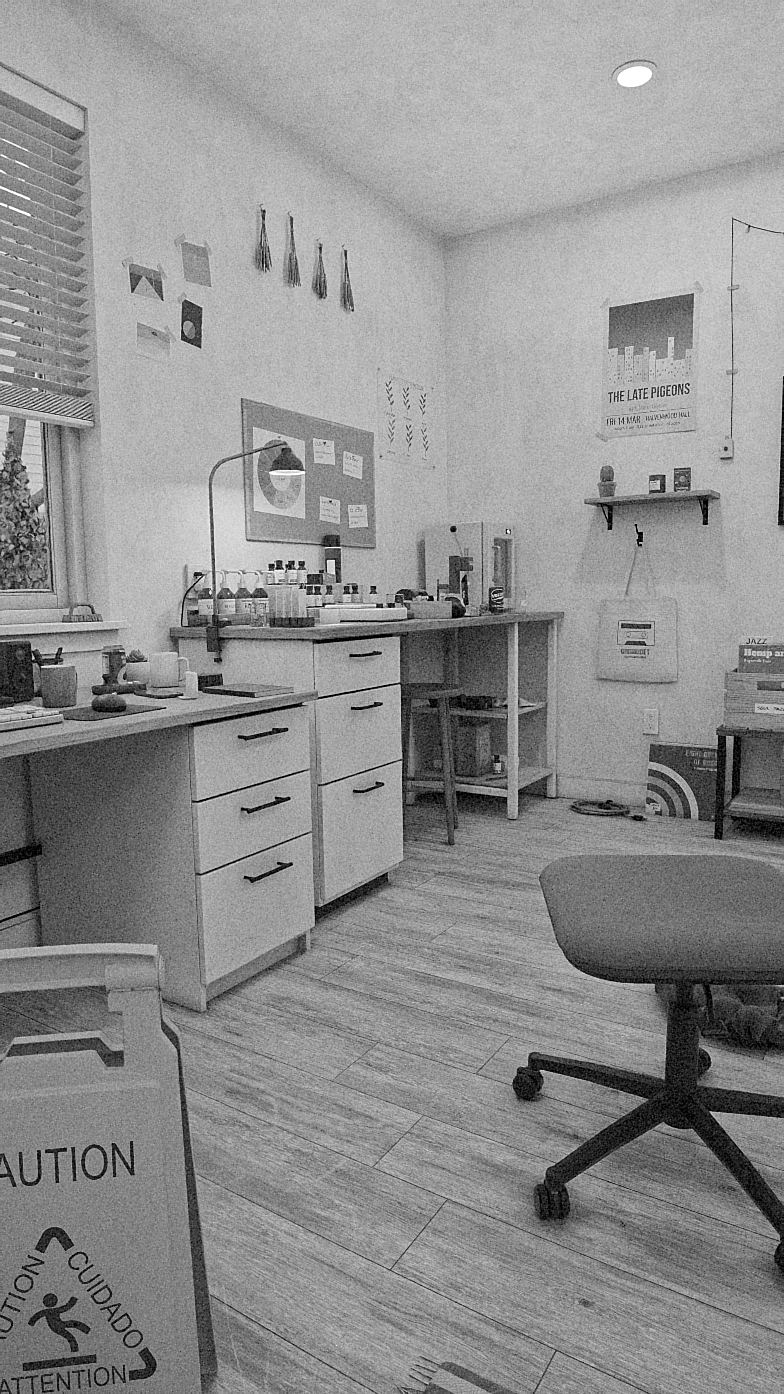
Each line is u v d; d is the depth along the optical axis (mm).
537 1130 1536
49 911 2306
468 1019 1953
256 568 3081
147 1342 825
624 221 3620
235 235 2895
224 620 2582
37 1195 818
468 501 4188
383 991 2102
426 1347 1082
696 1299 1145
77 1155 826
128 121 2485
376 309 3640
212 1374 1045
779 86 2815
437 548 3941
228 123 2834
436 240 4037
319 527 3363
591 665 3934
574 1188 1379
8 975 837
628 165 3373
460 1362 1058
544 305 3861
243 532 3013
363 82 2790
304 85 2800
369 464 3635
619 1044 1827
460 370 4131
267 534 3103
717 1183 1379
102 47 2389
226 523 2938
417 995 2078
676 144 3207
